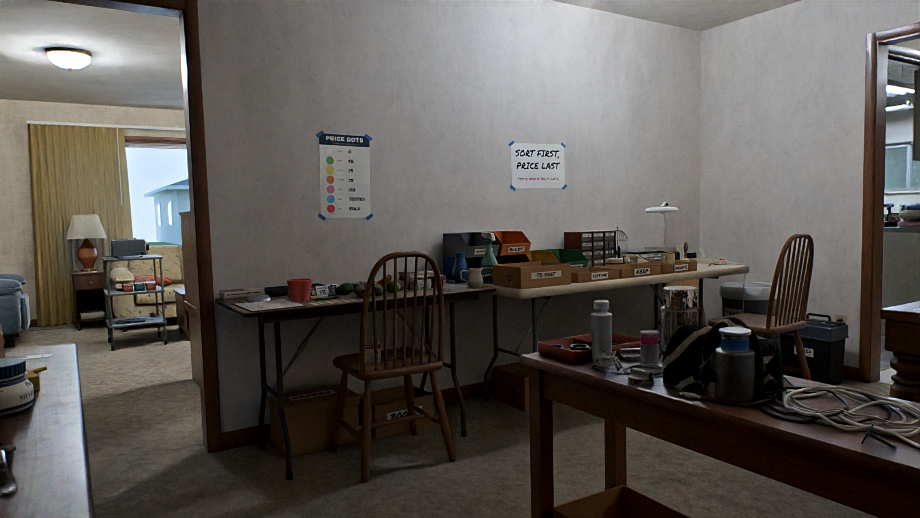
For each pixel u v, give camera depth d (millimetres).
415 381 3608
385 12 3399
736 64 4544
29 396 845
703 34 4759
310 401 2996
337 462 2864
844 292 4008
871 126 3807
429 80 3562
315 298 2807
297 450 2944
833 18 3964
